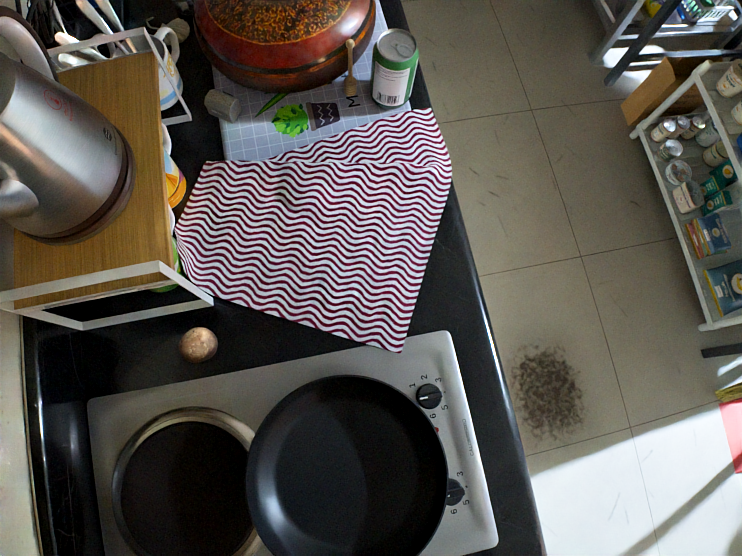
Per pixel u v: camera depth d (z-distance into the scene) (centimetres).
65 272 48.5
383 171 67.1
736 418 144.6
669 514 137.1
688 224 151.6
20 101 35.1
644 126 161.0
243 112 70.2
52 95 38.5
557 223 160.0
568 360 148.5
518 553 56.5
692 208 149.0
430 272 65.2
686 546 134.5
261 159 68.4
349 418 57.8
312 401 57.5
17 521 43.4
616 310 153.0
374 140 69.5
